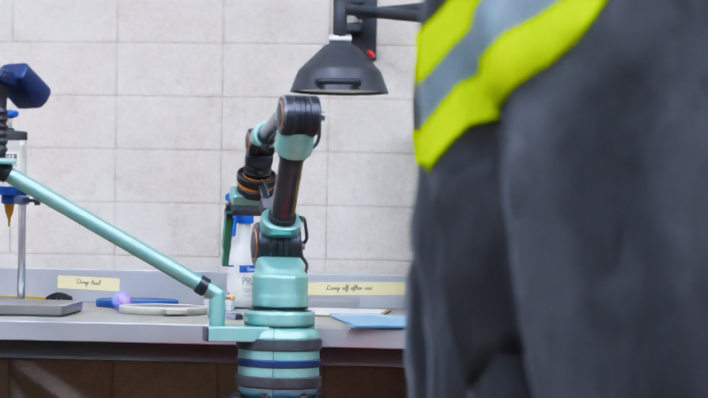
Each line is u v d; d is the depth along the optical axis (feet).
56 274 13.507
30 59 13.464
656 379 3.388
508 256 3.484
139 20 13.373
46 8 13.423
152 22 13.366
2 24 13.461
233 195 11.136
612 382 3.428
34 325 11.124
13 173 10.122
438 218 3.739
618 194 3.414
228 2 13.303
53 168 13.517
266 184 11.058
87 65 13.432
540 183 3.455
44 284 13.521
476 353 3.664
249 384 10.385
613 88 3.397
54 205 10.168
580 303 3.442
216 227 13.448
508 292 3.616
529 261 3.453
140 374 13.588
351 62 11.451
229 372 13.529
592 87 3.426
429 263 4.059
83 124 13.470
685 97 3.325
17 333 11.137
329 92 11.939
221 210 13.438
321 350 11.126
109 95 13.441
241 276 12.877
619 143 3.404
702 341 3.323
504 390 3.626
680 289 3.331
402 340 10.938
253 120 13.362
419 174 4.156
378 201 13.329
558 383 3.447
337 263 13.394
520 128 3.483
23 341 11.281
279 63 13.310
